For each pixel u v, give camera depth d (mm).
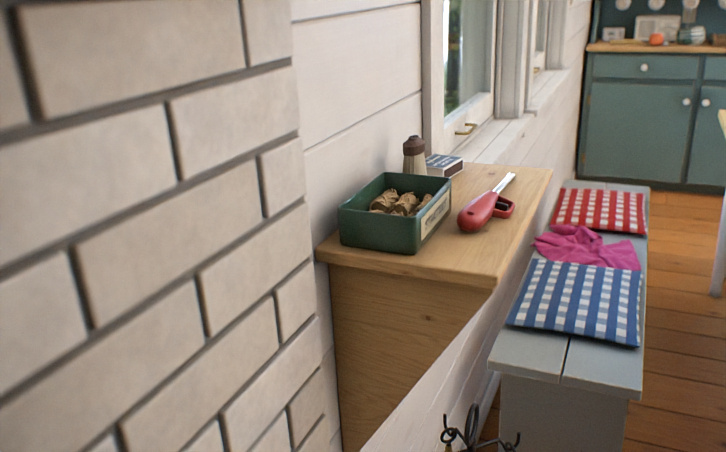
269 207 584
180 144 461
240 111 525
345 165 788
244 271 558
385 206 794
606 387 1337
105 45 384
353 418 854
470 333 1607
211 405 534
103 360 413
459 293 712
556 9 2514
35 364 365
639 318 1574
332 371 825
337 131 755
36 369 366
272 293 620
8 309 344
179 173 468
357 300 774
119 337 424
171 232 463
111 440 430
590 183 2558
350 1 747
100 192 395
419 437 1267
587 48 3518
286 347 650
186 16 448
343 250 725
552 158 2792
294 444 694
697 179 3564
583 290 1619
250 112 538
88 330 409
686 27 3575
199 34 463
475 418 967
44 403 374
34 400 367
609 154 3703
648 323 2365
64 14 355
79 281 396
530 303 1584
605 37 3745
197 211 488
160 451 479
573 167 3842
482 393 1867
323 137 723
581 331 1481
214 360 530
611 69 3524
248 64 532
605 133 3667
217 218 513
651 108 3518
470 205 774
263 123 559
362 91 809
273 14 554
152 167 435
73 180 374
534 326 1517
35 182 351
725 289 2589
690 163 3547
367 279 756
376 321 775
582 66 3615
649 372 2088
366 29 798
